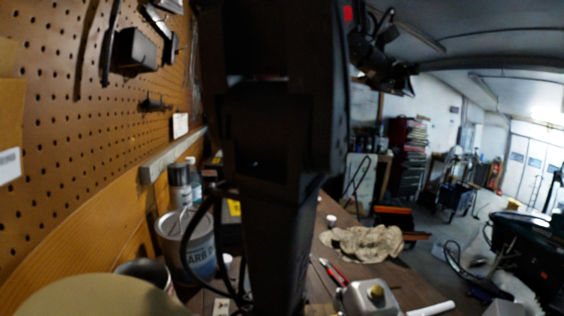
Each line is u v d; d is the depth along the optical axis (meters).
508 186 3.355
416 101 3.253
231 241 0.527
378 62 0.290
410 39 2.053
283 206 0.111
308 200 0.120
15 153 0.051
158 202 0.499
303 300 0.218
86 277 0.065
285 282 0.148
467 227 2.128
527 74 1.071
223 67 0.102
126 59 0.224
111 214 0.248
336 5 0.064
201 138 1.438
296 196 0.107
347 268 0.467
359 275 0.437
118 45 0.211
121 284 0.073
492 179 4.052
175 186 0.466
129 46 0.218
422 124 2.852
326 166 0.100
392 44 2.419
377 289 0.189
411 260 1.645
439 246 1.753
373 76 0.316
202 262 0.367
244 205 0.140
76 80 0.144
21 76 0.057
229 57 0.128
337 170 0.117
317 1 0.064
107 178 0.243
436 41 1.762
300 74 0.083
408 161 2.763
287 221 0.124
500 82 1.891
